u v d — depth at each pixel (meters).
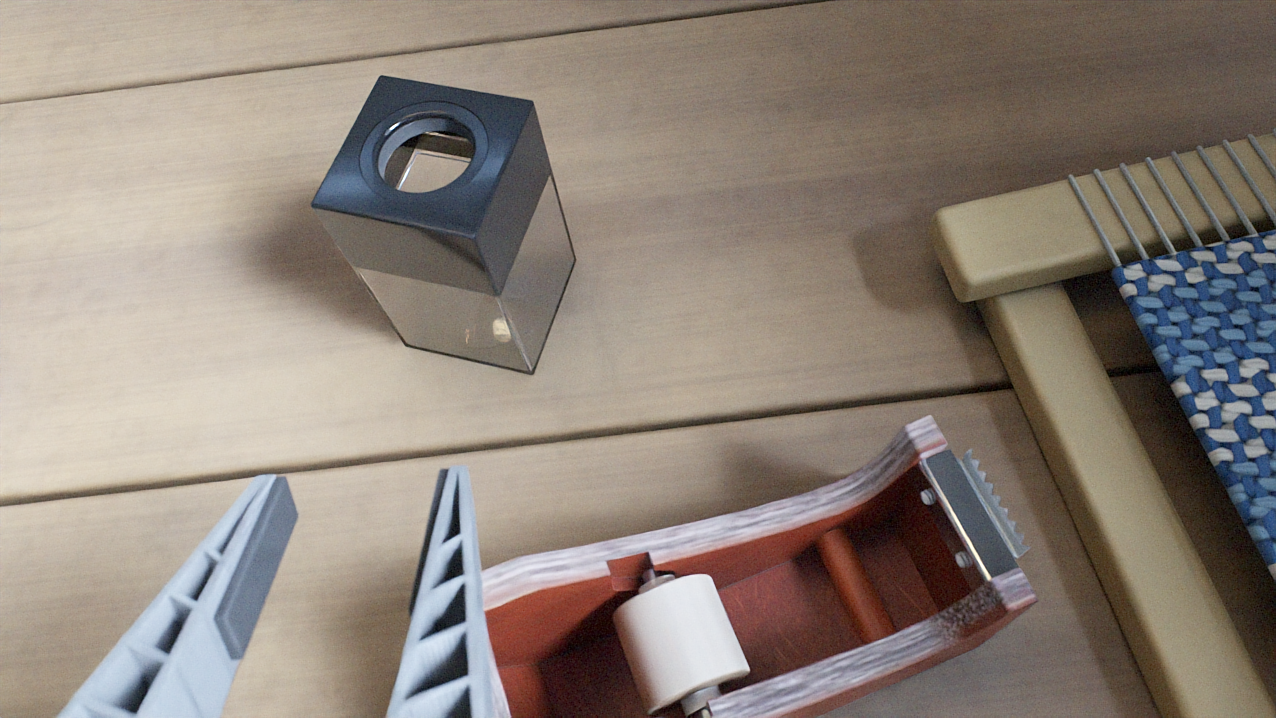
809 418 0.278
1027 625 0.246
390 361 0.297
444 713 0.123
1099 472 0.248
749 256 0.306
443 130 0.248
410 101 0.245
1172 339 0.245
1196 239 0.260
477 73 0.352
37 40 0.377
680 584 0.207
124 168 0.343
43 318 0.314
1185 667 0.224
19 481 0.287
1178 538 0.238
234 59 0.364
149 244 0.325
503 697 0.179
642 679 0.203
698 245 0.309
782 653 0.241
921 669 0.235
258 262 0.319
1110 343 0.282
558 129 0.336
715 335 0.293
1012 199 0.273
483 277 0.240
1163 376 0.276
